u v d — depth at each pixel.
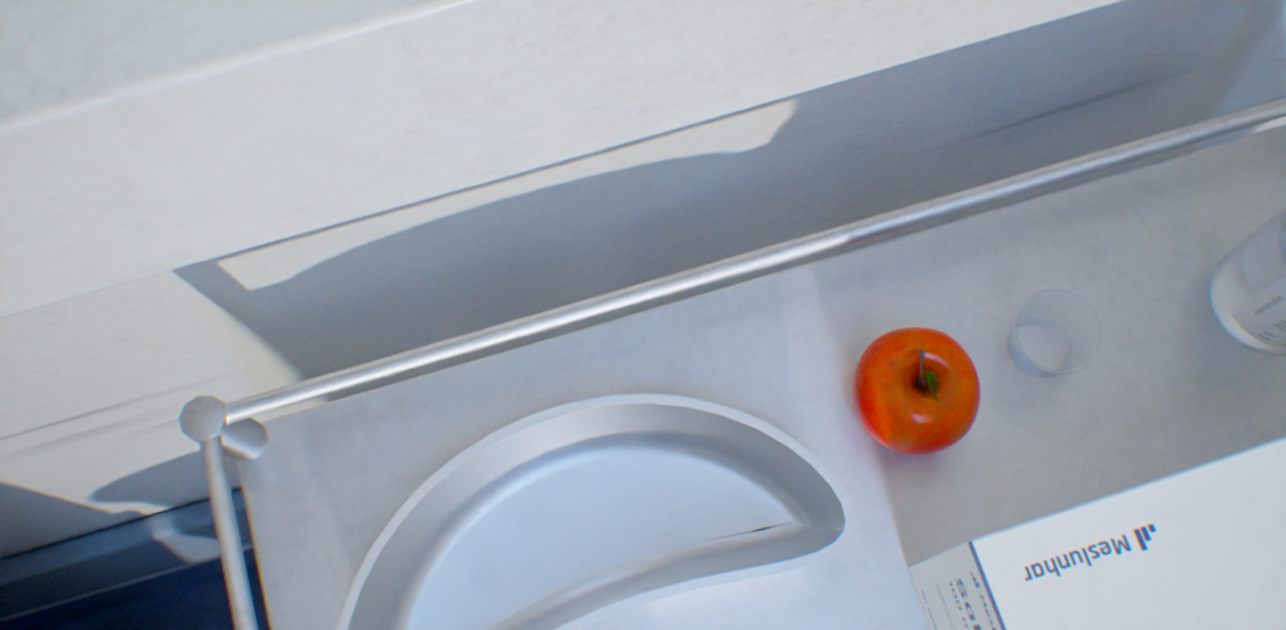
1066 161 0.596
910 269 0.645
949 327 0.635
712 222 0.797
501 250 0.735
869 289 0.642
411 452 0.624
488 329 0.580
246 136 0.399
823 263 0.647
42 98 0.356
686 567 0.588
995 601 0.461
